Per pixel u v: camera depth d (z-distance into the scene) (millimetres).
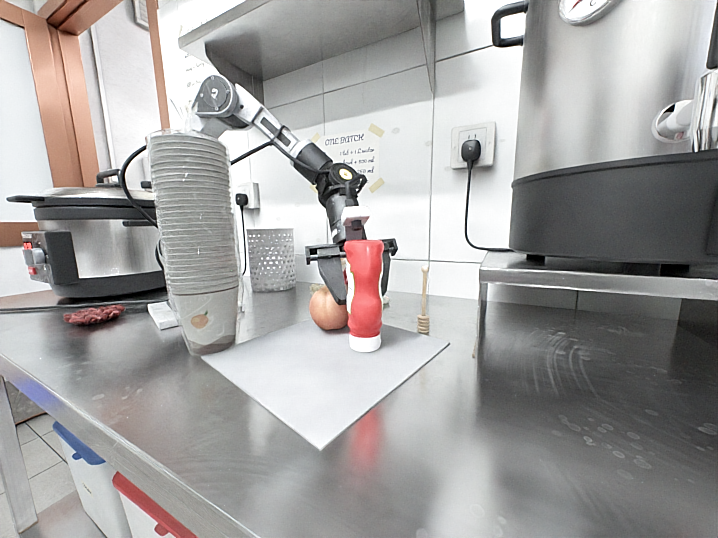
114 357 384
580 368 335
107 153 1809
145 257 728
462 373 329
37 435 1351
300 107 799
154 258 748
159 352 397
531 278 309
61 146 1498
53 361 375
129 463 231
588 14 257
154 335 460
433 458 210
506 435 232
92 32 1700
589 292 551
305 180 828
